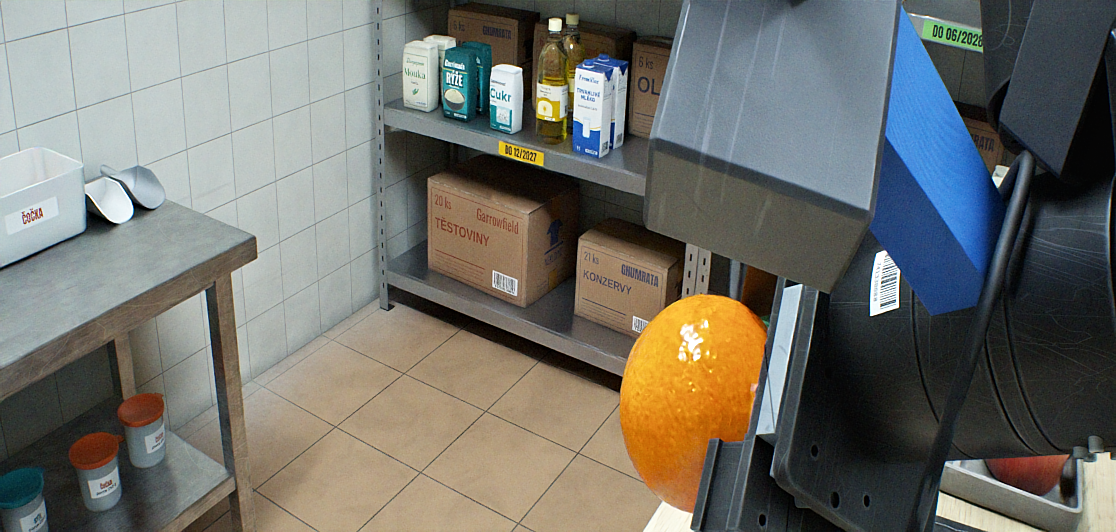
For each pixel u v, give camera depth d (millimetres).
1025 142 201
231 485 1754
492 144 2432
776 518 256
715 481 269
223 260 1564
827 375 254
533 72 2624
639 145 2423
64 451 1766
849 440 254
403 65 2589
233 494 1779
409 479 2129
